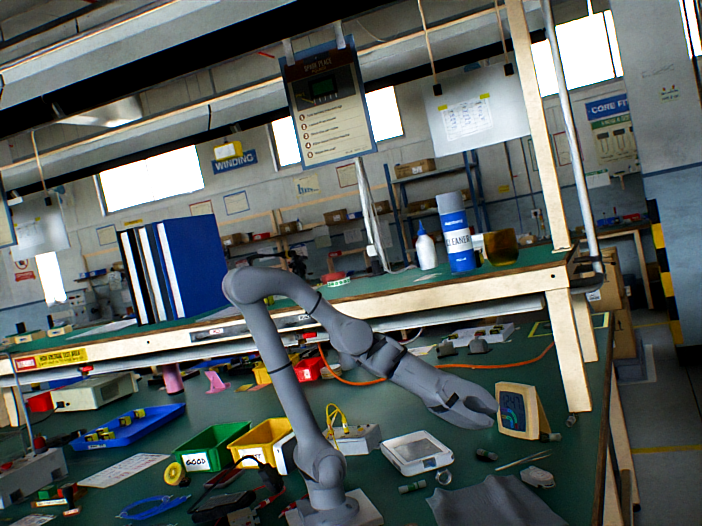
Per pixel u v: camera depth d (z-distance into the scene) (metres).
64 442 2.300
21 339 2.598
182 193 8.427
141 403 2.734
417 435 1.543
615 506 1.749
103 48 1.526
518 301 1.766
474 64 6.623
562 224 1.710
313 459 1.185
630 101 4.057
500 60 6.733
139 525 1.432
